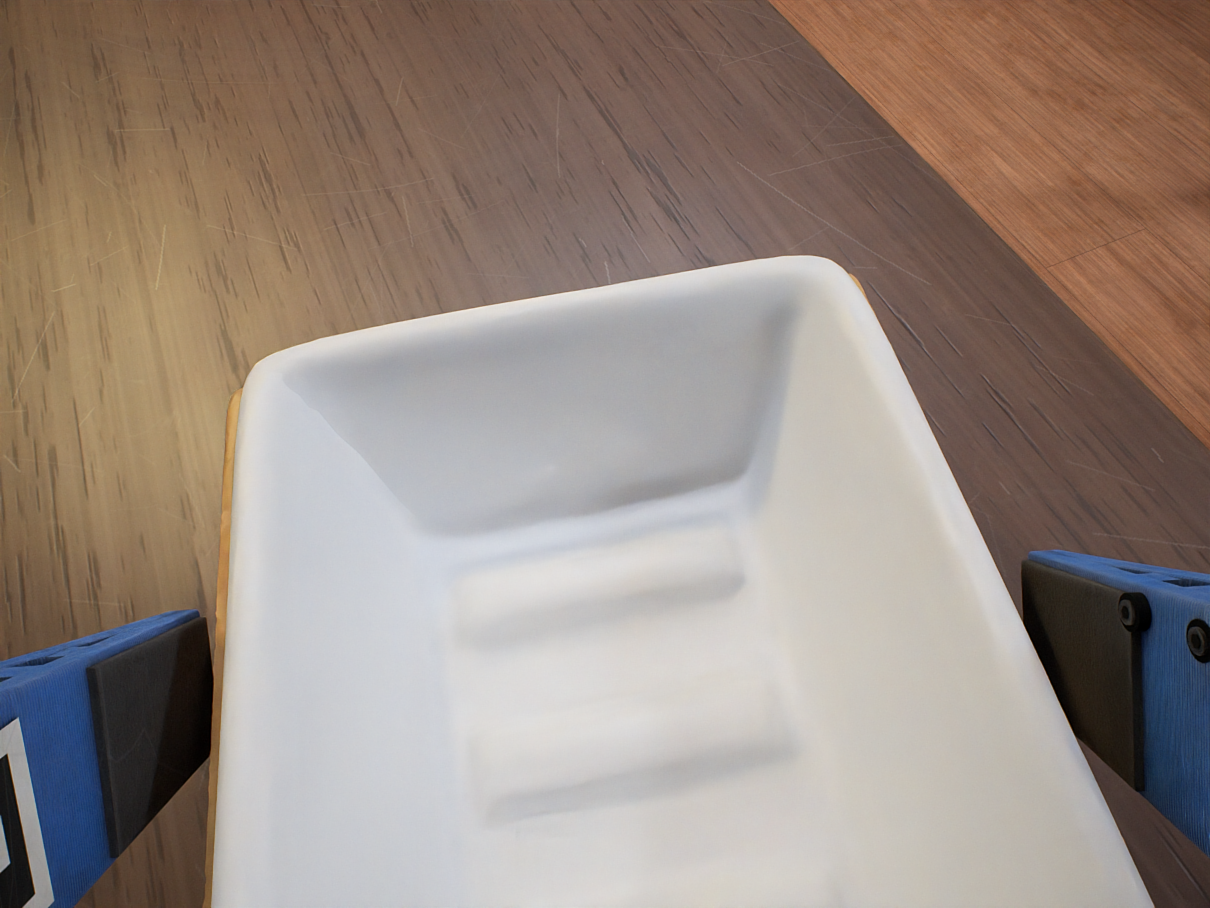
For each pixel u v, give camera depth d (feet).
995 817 0.313
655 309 0.429
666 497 0.469
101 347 0.651
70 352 0.650
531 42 0.814
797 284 0.431
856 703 0.382
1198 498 0.531
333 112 0.778
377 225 0.700
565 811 0.388
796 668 0.414
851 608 0.391
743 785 0.390
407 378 0.428
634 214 0.688
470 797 0.393
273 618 0.353
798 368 0.436
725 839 0.379
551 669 0.425
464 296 0.654
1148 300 3.724
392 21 0.846
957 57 4.648
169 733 0.354
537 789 0.387
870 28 4.826
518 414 0.444
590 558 0.445
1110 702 0.321
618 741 0.394
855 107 0.737
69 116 0.800
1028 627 0.383
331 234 0.698
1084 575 0.340
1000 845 0.310
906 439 0.374
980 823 0.319
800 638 0.418
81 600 0.543
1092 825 0.290
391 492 0.451
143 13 0.881
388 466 0.447
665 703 0.404
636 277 0.653
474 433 0.445
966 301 0.621
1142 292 3.749
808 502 0.423
